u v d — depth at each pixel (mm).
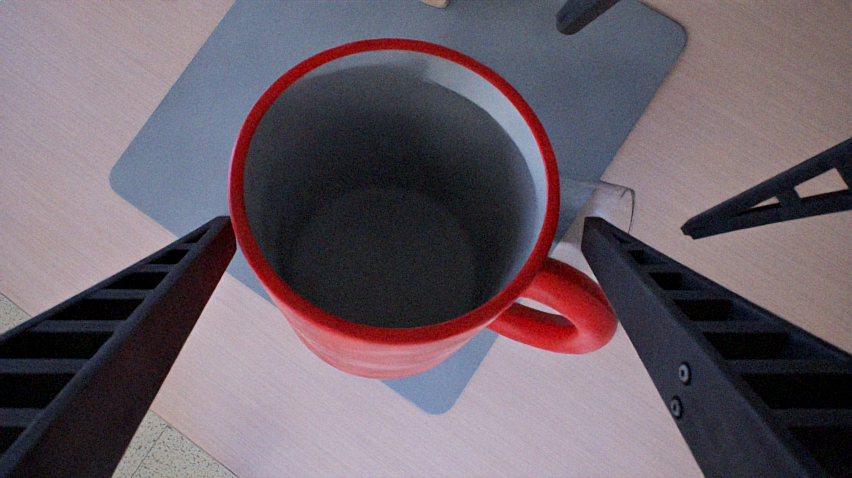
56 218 484
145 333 98
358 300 219
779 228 443
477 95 158
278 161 165
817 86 457
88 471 81
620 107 463
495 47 478
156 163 483
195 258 122
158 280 117
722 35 469
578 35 475
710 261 442
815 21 465
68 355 96
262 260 129
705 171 453
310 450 442
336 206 230
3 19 517
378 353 139
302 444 443
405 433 439
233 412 450
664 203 452
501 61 476
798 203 117
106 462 85
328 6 494
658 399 430
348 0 494
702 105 461
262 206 160
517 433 433
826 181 446
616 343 438
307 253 223
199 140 484
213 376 455
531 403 436
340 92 163
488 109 159
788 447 69
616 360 436
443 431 437
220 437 448
